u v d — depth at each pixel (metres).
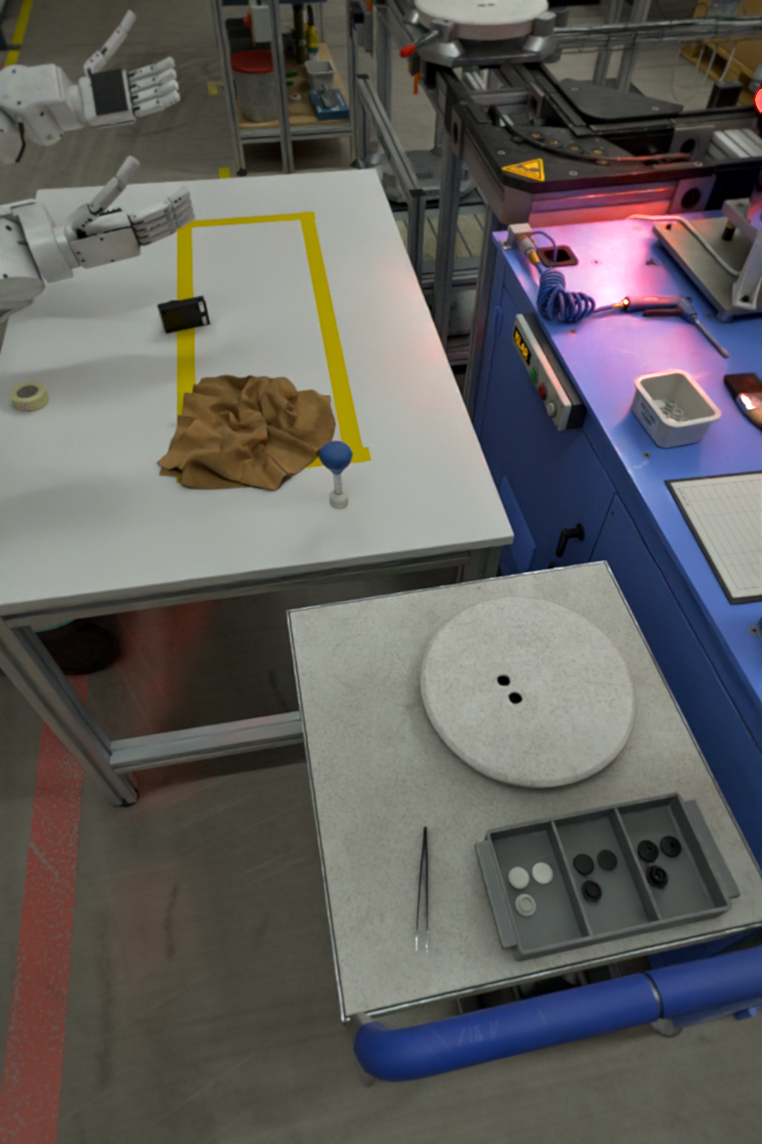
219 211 1.638
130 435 1.178
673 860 0.772
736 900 0.753
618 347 1.274
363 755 0.843
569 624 0.914
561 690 0.856
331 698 0.888
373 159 2.585
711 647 0.956
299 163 3.533
